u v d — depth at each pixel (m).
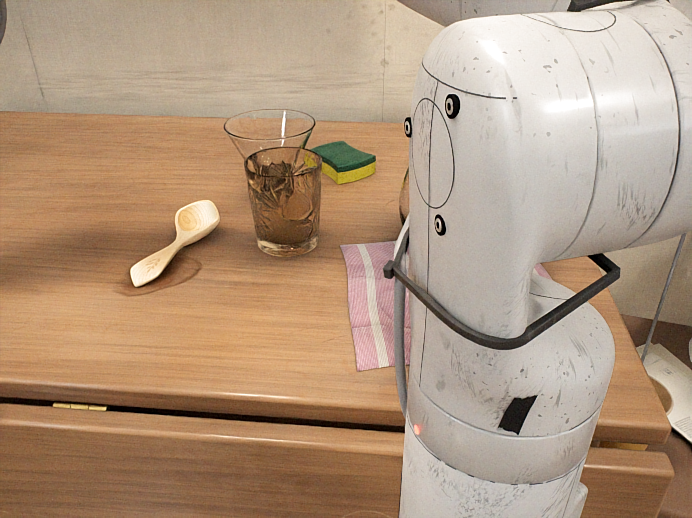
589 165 0.190
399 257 0.273
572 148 0.186
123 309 0.622
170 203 0.825
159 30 1.081
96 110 1.174
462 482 0.281
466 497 0.285
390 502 0.530
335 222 0.777
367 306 0.622
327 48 1.069
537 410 0.246
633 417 0.495
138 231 0.759
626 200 0.200
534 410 0.246
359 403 0.510
